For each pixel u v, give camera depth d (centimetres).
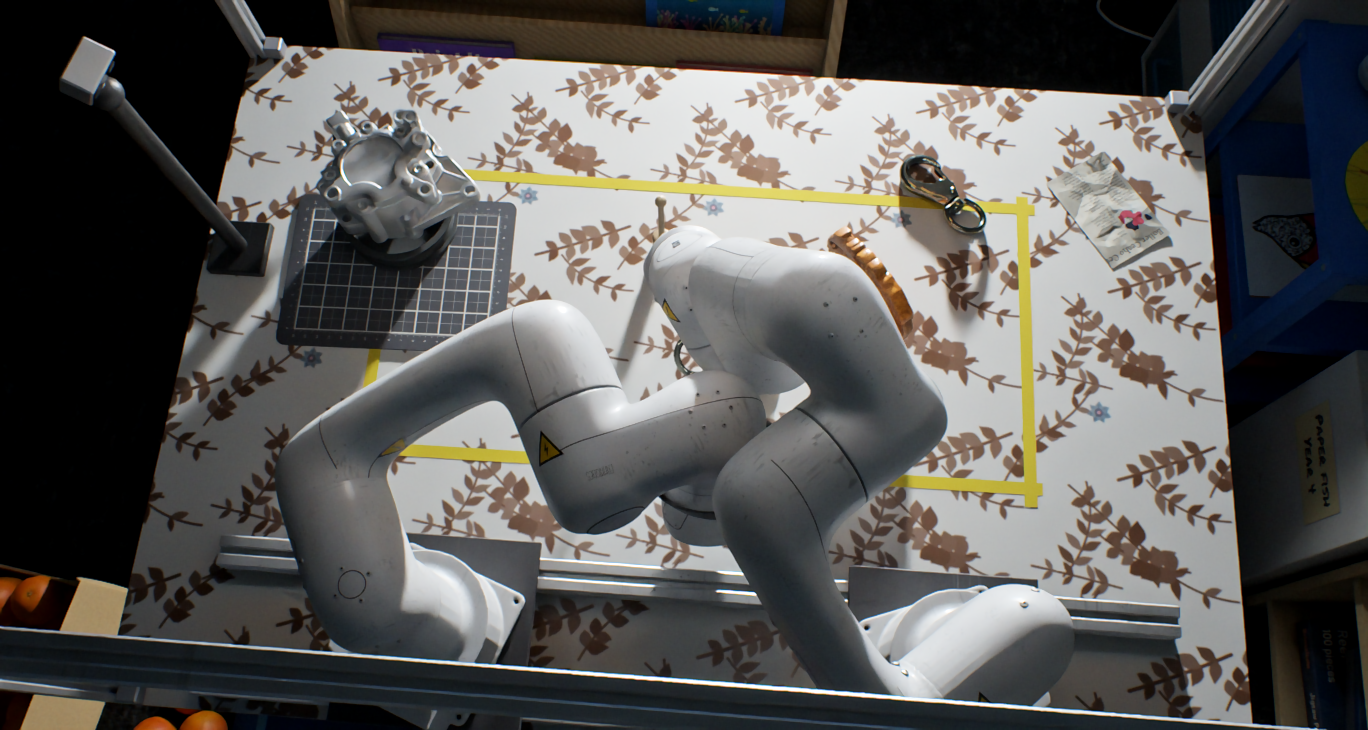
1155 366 118.6
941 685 77.7
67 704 158.1
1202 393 117.6
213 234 124.6
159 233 222.8
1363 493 158.9
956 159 126.7
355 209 112.2
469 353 79.9
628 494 75.8
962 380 118.3
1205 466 115.1
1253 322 171.3
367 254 120.1
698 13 166.2
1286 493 180.2
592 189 125.9
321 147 128.0
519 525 113.8
